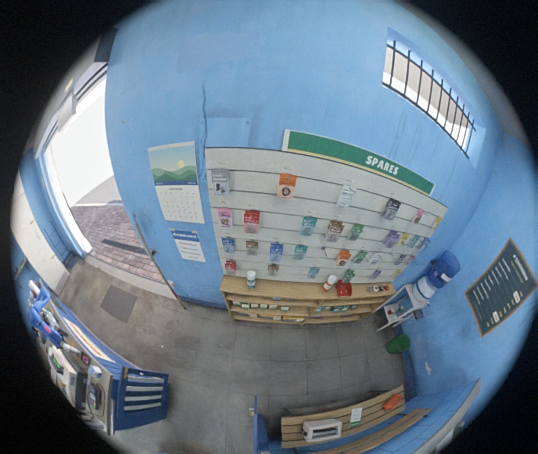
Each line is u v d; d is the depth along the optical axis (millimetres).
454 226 764
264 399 925
